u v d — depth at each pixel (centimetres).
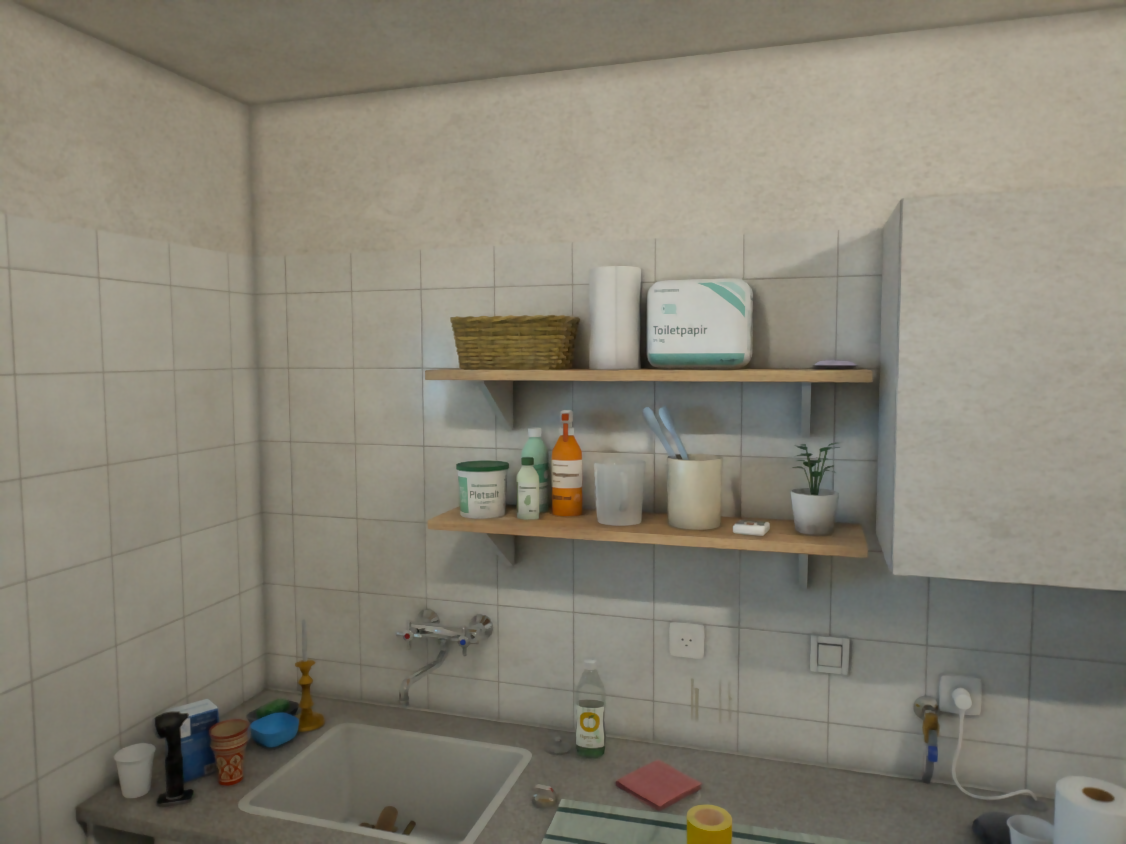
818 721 181.5
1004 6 154.3
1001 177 163.0
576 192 189.2
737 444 182.4
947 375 136.7
